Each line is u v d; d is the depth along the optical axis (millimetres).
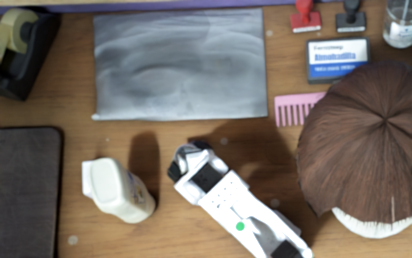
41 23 907
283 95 925
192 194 645
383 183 594
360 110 598
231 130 910
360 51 924
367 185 596
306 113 912
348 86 637
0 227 851
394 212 623
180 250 862
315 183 637
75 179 890
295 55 943
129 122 914
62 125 912
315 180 632
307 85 929
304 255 701
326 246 862
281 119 914
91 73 935
